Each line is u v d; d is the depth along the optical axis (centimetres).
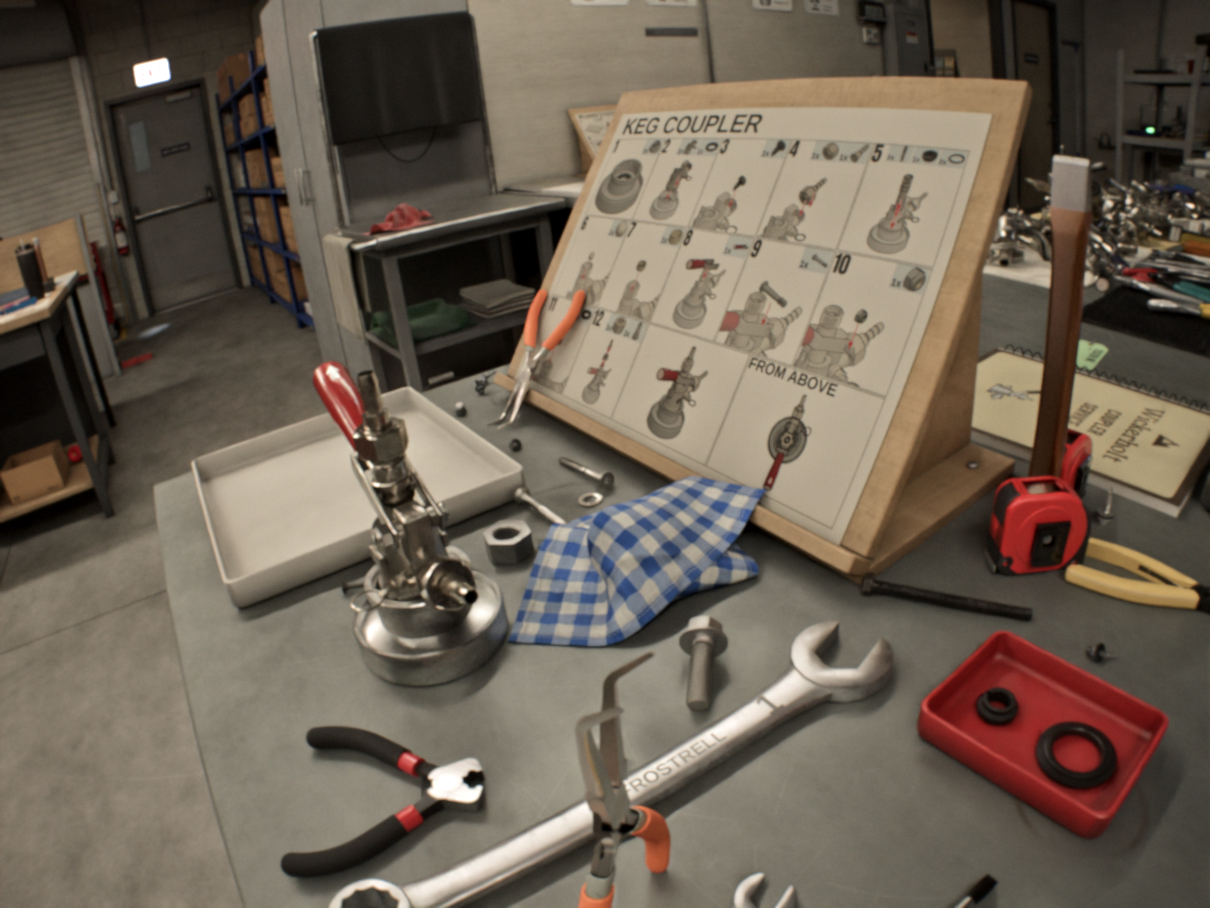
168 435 341.0
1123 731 29.1
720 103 63.1
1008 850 25.5
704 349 57.3
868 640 39.4
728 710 36.3
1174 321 79.9
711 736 33.6
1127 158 557.9
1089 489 49.4
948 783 29.6
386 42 238.0
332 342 353.6
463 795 31.7
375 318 266.9
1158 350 72.7
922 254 44.4
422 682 39.8
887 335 45.2
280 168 431.0
